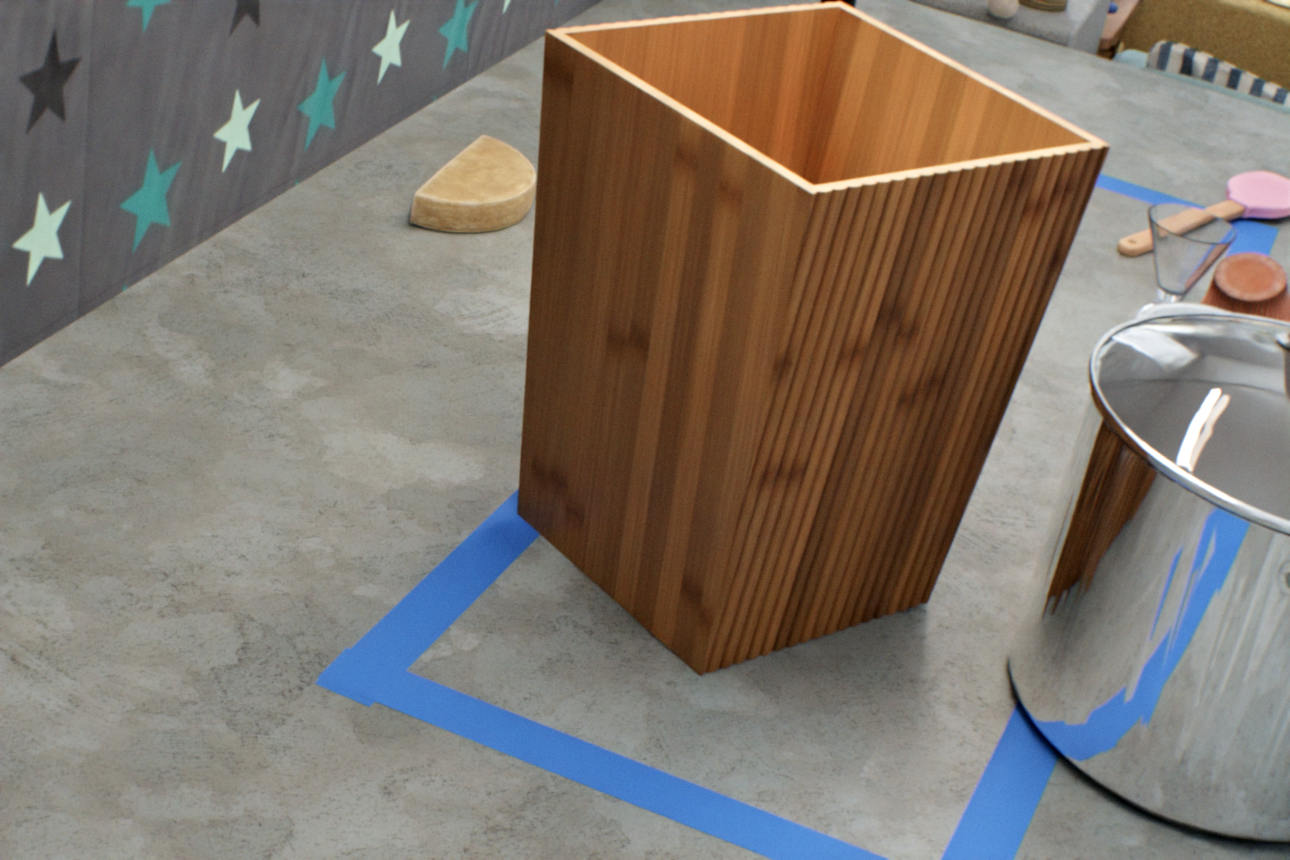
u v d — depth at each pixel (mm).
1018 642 1225
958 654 1261
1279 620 1061
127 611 1196
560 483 1282
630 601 1251
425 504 1329
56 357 1427
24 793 1057
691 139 1094
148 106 1461
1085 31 3041
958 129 1220
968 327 1162
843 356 1115
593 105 1157
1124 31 3711
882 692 1219
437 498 1337
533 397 1283
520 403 1451
